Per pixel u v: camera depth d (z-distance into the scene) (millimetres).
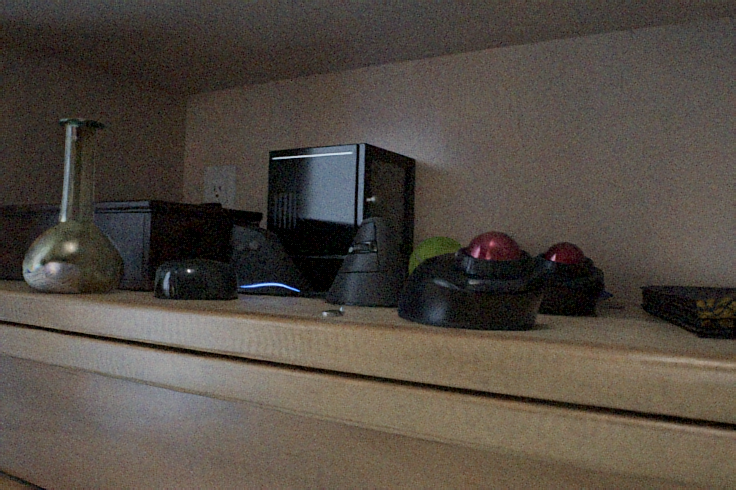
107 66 957
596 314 535
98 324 504
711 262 689
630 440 297
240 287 667
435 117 870
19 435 599
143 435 505
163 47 864
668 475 287
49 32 809
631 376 298
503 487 350
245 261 686
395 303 538
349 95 945
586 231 761
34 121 888
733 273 677
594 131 760
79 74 946
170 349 471
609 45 753
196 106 1112
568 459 311
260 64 932
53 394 571
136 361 479
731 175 681
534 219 794
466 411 340
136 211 664
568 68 778
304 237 814
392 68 908
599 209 754
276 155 842
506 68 820
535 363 322
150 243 650
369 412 371
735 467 273
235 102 1064
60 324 531
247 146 1046
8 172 858
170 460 488
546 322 445
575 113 772
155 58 914
